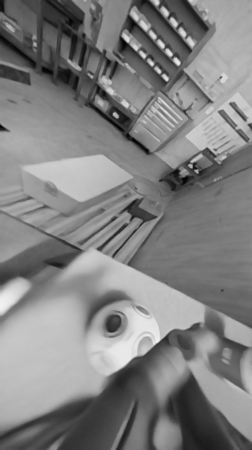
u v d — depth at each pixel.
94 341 0.111
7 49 2.045
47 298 0.137
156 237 1.180
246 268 0.458
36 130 1.445
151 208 1.259
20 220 0.838
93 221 1.047
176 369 0.051
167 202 2.173
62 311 0.138
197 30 1.639
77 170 0.836
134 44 1.805
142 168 2.352
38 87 1.937
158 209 1.315
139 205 1.183
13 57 2.013
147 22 1.705
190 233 0.890
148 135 2.467
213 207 1.030
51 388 0.109
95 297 0.161
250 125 2.133
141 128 2.411
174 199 2.123
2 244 0.786
